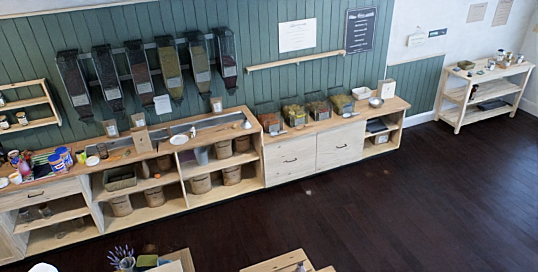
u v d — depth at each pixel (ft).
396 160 14.880
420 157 14.998
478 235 11.488
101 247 11.532
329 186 13.676
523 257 10.743
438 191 13.252
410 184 13.622
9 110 10.064
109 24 9.962
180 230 12.052
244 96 12.759
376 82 14.796
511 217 12.078
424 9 14.027
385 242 11.381
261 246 11.403
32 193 9.884
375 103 13.927
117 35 10.182
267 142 12.036
